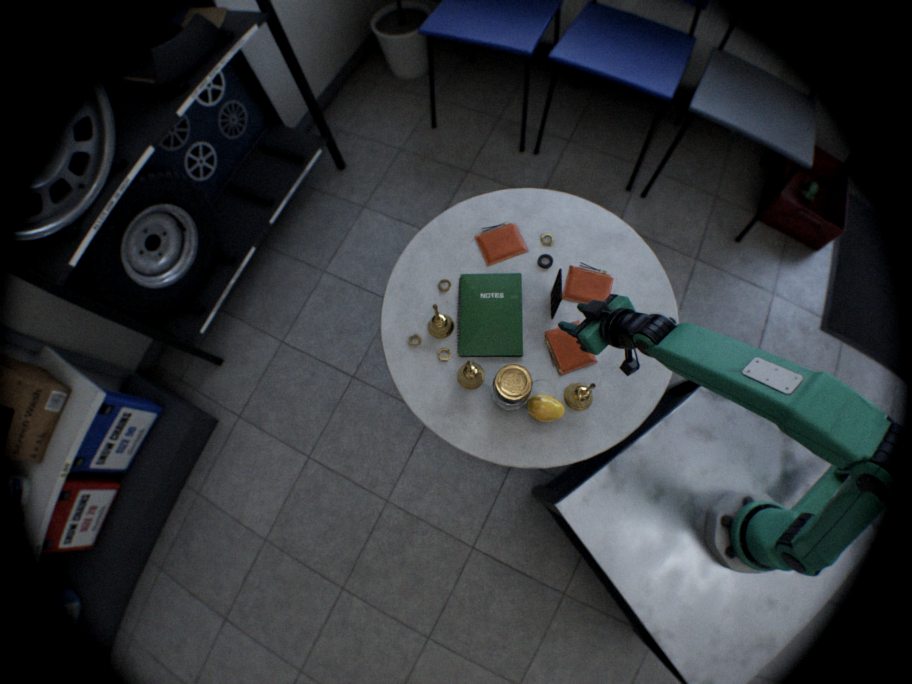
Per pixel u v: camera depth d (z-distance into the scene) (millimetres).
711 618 763
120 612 1318
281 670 1263
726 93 1137
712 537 773
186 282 1334
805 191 1492
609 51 1210
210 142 1383
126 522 1294
